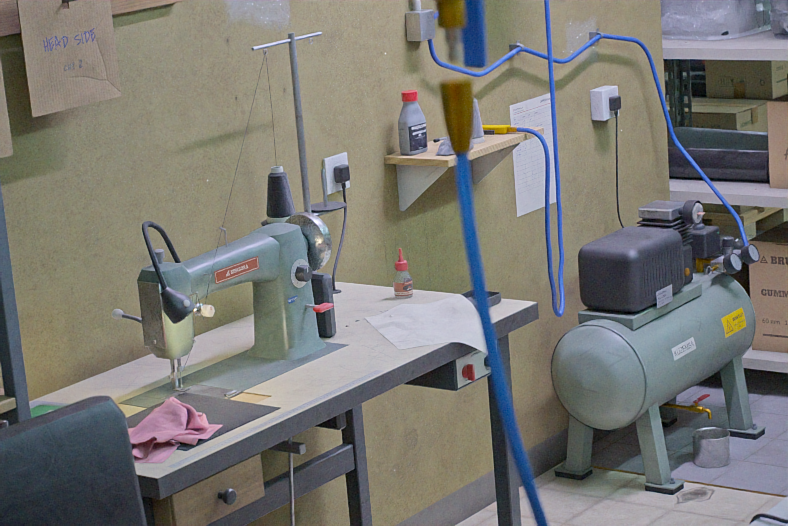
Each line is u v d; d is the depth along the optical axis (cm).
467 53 139.2
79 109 391.5
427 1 482.8
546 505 518.4
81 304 395.9
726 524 495.1
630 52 563.6
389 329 411.5
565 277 544.2
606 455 552.6
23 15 368.9
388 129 473.9
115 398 379.8
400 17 474.5
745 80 790.1
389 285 478.9
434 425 498.7
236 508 349.7
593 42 539.7
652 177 579.3
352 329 414.8
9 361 335.1
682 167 603.6
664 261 522.5
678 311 532.0
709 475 530.3
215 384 383.2
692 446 554.1
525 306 421.5
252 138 434.2
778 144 579.7
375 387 379.6
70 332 394.1
